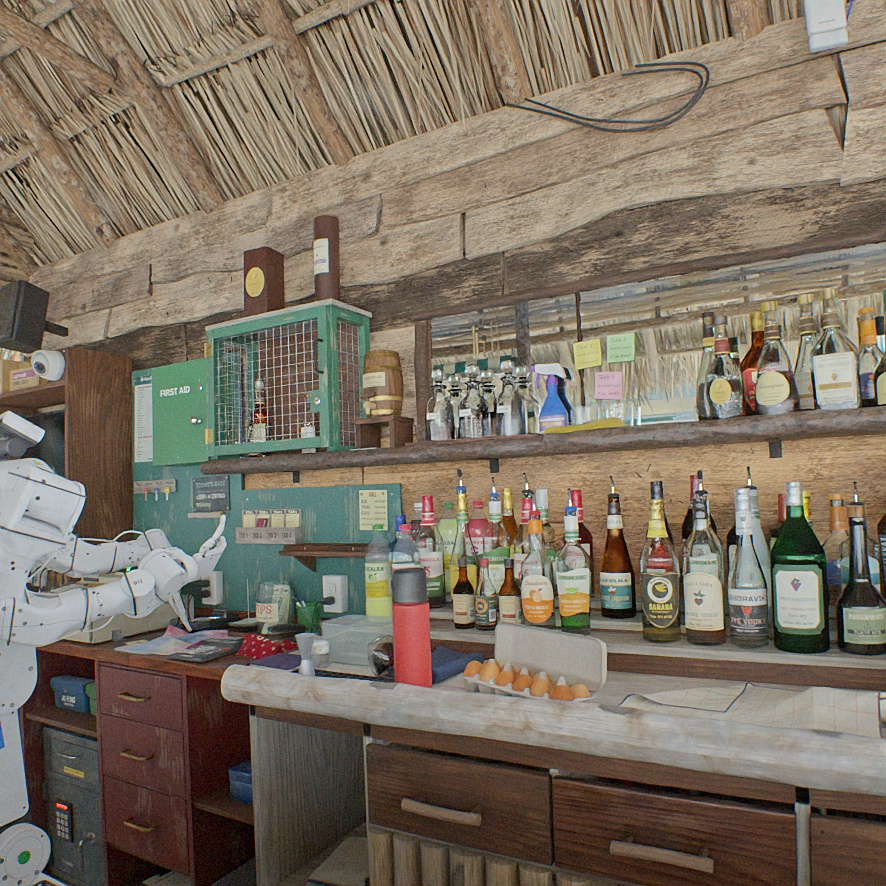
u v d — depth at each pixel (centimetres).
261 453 242.0
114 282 303.2
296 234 250.7
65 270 325.7
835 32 159.5
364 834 176.9
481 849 122.2
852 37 162.8
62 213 324.0
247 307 240.3
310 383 241.8
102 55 256.4
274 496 245.5
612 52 204.4
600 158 195.3
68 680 239.7
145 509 280.1
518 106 205.5
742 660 139.2
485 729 116.4
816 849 95.9
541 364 193.5
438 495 217.7
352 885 144.8
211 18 236.1
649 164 189.7
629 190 191.1
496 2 192.4
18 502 138.6
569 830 114.3
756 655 137.9
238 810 186.4
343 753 178.7
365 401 215.7
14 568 140.8
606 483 191.6
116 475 281.4
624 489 189.0
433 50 219.2
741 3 171.5
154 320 288.0
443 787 126.4
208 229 275.5
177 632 225.8
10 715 152.1
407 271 225.8
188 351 280.0
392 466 227.2
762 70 174.6
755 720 115.7
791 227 172.2
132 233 321.4
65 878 230.5
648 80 189.6
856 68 164.2
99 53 258.0
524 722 113.1
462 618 175.9
